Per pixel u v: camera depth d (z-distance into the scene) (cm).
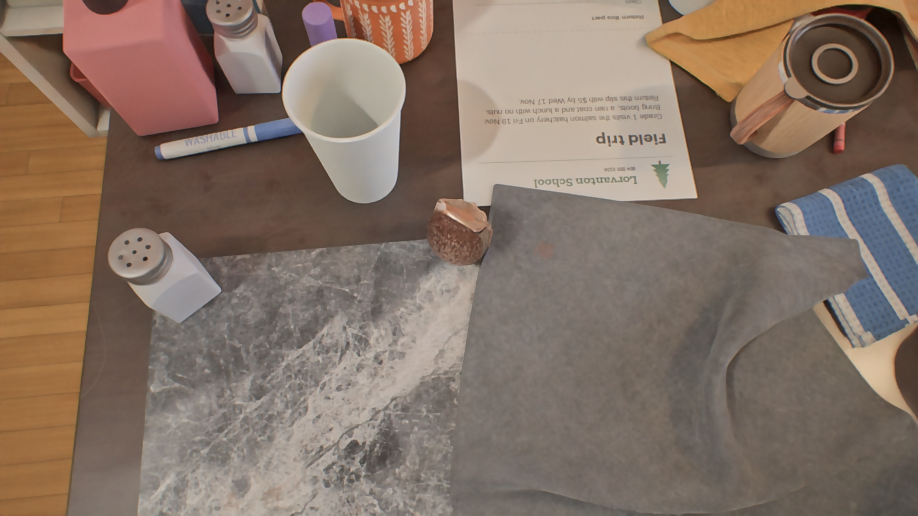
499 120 59.8
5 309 130.0
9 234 135.8
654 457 48.6
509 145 58.9
